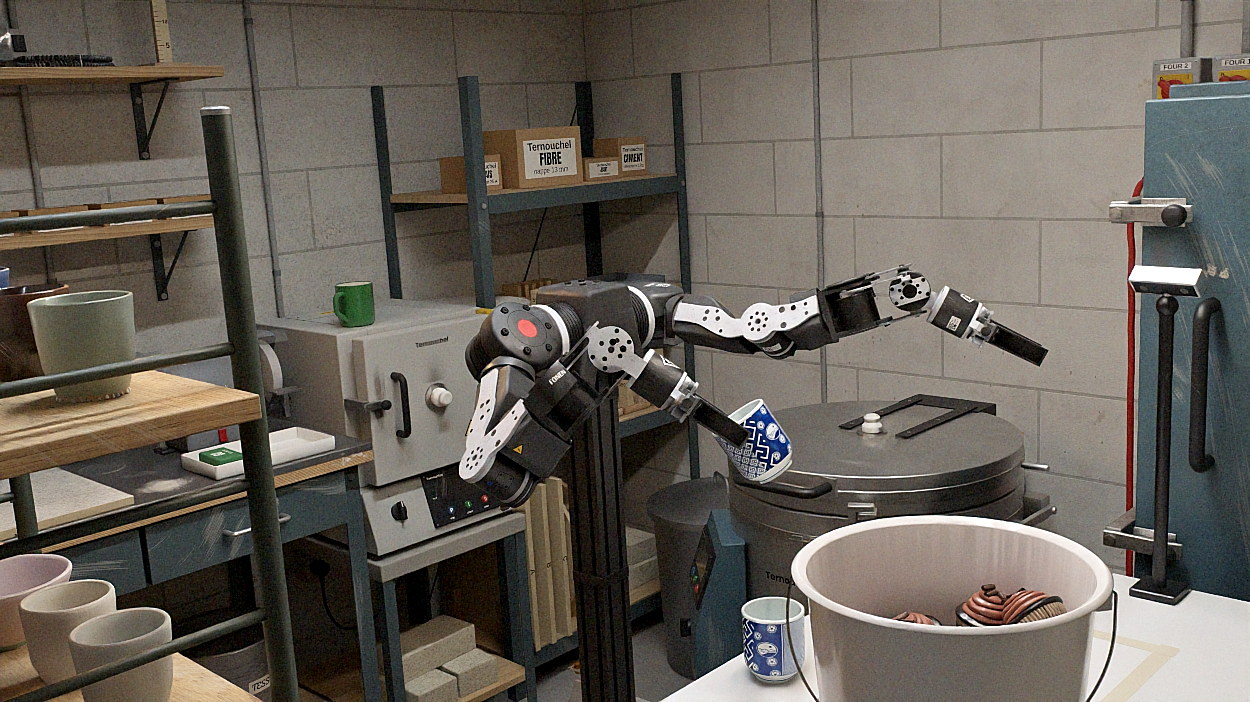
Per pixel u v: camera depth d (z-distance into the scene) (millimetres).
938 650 965
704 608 2453
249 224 2881
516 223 3493
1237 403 1690
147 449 2518
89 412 974
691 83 3365
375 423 2567
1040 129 2691
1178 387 1742
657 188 3331
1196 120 1662
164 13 2561
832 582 1169
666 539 3136
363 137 3091
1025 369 2817
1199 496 1749
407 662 2764
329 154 3023
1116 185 2595
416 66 3190
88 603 1136
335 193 3045
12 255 2499
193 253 2785
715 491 3189
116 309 1011
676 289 1866
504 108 3422
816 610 1056
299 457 2370
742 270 3355
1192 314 1711
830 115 3067
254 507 1076
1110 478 2720
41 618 1120
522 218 3508
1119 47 2540
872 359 3107
